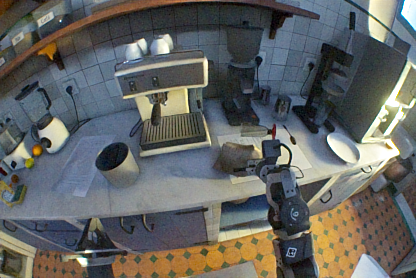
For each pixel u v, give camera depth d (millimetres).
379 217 1271
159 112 454
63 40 413
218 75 791
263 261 1126
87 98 688
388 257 964
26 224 492
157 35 567
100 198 480
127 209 463
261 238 1248
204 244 1131
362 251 1074
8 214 360
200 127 609
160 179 539
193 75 430
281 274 272
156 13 487
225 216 883
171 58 406
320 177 557
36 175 518
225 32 617
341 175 681
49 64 458
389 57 359
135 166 519
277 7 371
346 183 820
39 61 416
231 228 1209
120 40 532
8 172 489
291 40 674
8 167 488
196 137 576
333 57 506
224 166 576
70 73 549
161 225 659
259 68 793
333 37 649
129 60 357
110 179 456
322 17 556
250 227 1214
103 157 490
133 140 661
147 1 304
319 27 606
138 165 575
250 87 614
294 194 302
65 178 521
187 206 496
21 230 531
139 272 1036
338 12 517
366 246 1097
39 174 523
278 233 327
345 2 457
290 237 291
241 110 743
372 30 564
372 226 1219
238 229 1204
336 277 971
